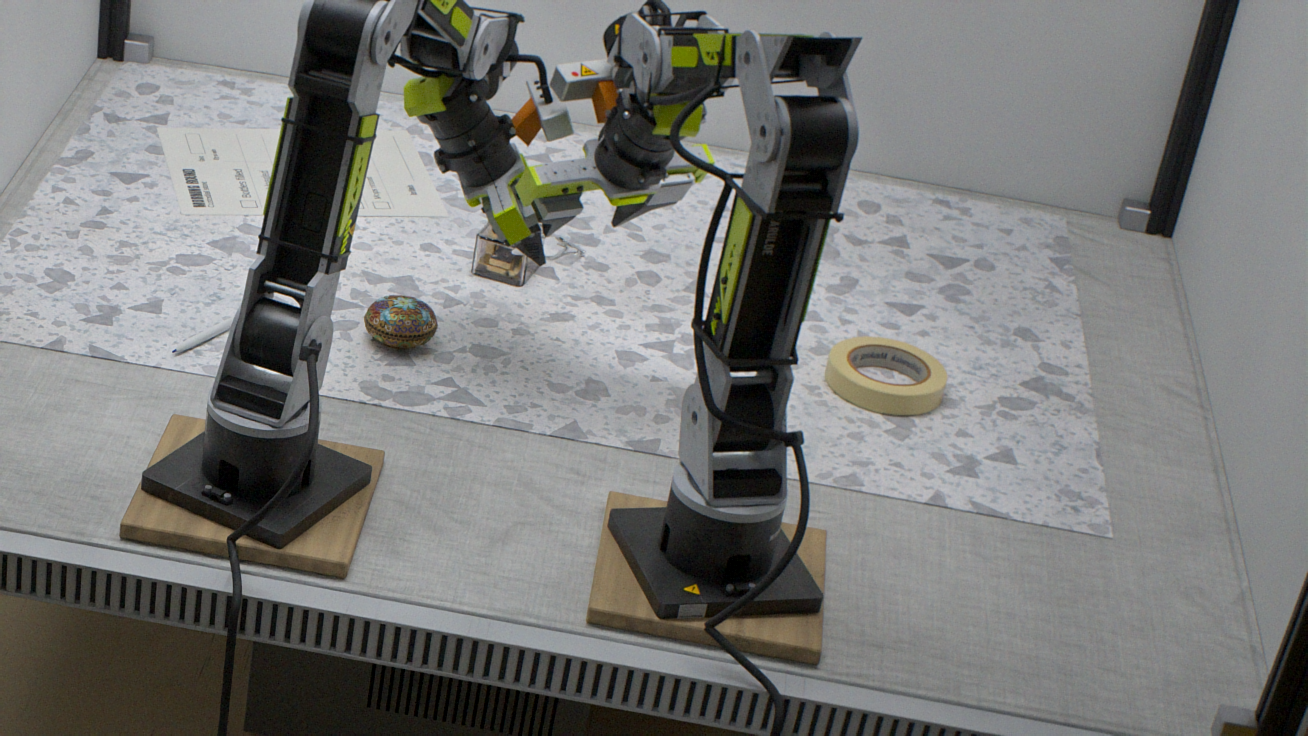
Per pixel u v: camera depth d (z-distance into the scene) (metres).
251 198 2.661
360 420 2.307
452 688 2.662
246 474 2.116
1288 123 2.308
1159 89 2.701
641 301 2.532
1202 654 2.089
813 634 2.046
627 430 2.321
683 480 2.067
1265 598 2.122
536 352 2.430
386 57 2.015
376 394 2.343
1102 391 2.456
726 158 2.835
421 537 2.155
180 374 2.354
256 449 2.100
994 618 2.112
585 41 2.831
